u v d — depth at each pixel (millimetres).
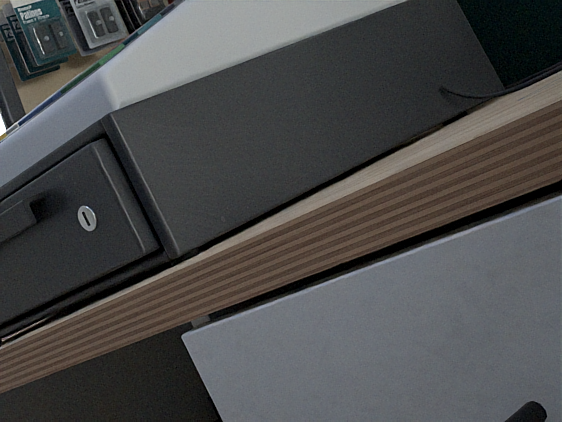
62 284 793
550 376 482
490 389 507
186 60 795
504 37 1135
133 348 1342
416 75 903
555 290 469
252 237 590
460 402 521
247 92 798
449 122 949
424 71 911
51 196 773
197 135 759
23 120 898
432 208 502
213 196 746
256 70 811
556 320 472
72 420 1266
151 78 772
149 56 778
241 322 616
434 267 511
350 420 576
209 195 745
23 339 783
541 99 513
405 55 905
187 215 729
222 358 636
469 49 953
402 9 925
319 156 812
